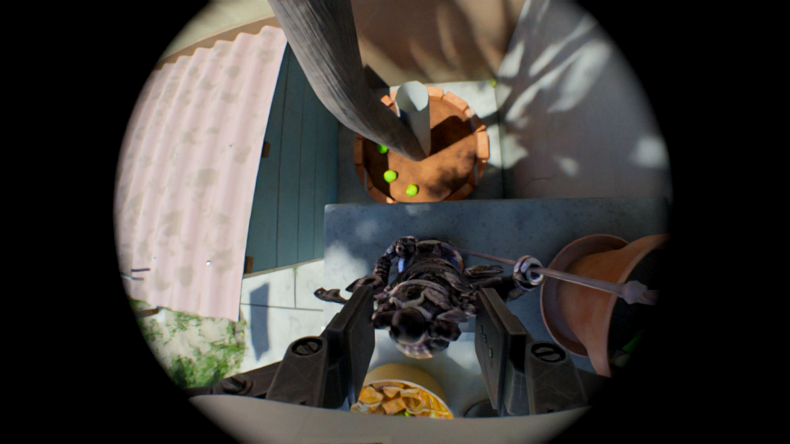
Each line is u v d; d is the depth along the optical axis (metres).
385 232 0.338
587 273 0.230
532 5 0.668
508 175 1.073
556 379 0.050
